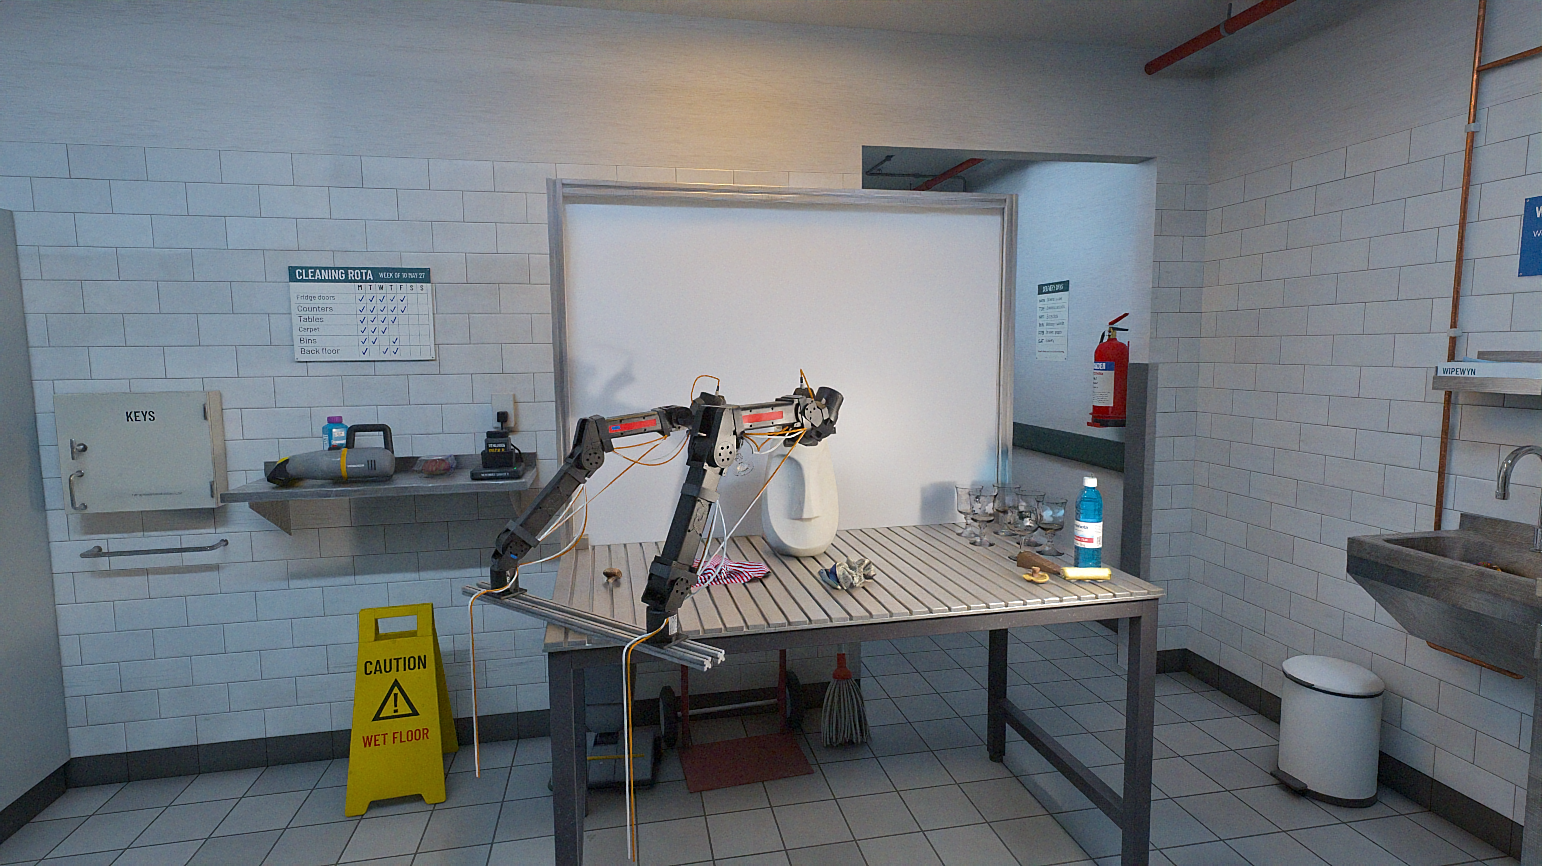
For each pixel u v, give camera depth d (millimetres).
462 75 2472
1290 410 2686
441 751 2360
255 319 2426
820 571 1864
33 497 2317
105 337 2354
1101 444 3693
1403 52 2280
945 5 2531
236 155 2373
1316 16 2552
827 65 2693
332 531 2530
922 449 2427
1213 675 3070
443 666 2641
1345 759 2272
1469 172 2092
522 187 2539
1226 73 2923
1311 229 2587
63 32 2260
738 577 1900
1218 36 2584
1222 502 2998
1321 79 2539
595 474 2220
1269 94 2737
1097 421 3482
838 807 2295
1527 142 1984
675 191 2159
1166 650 3196
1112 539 3671
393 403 2528
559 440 2150
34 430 2328
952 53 2775
